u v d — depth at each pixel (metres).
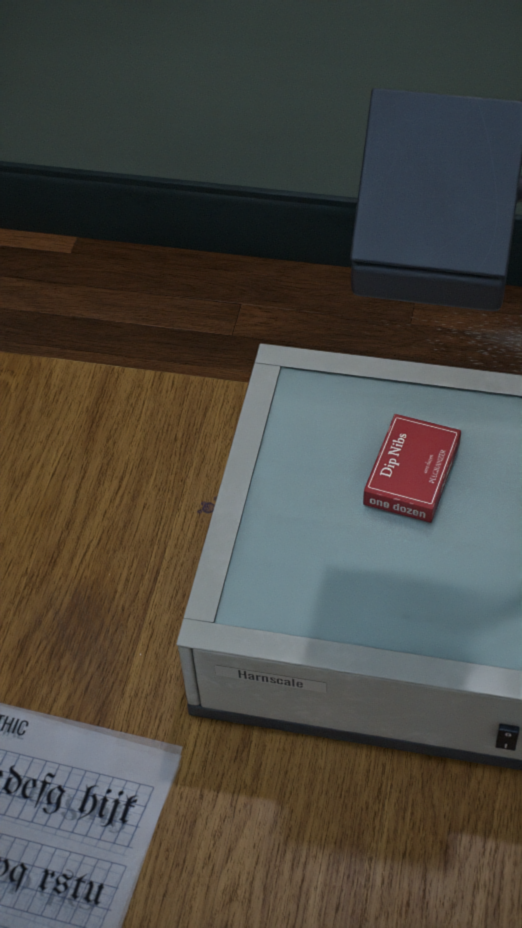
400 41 2.204
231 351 2.470
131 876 1.075
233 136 2.427
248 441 1.182
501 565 1.095
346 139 2.381
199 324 2.517
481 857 1.074
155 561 1.264
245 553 1.113
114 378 1.411
